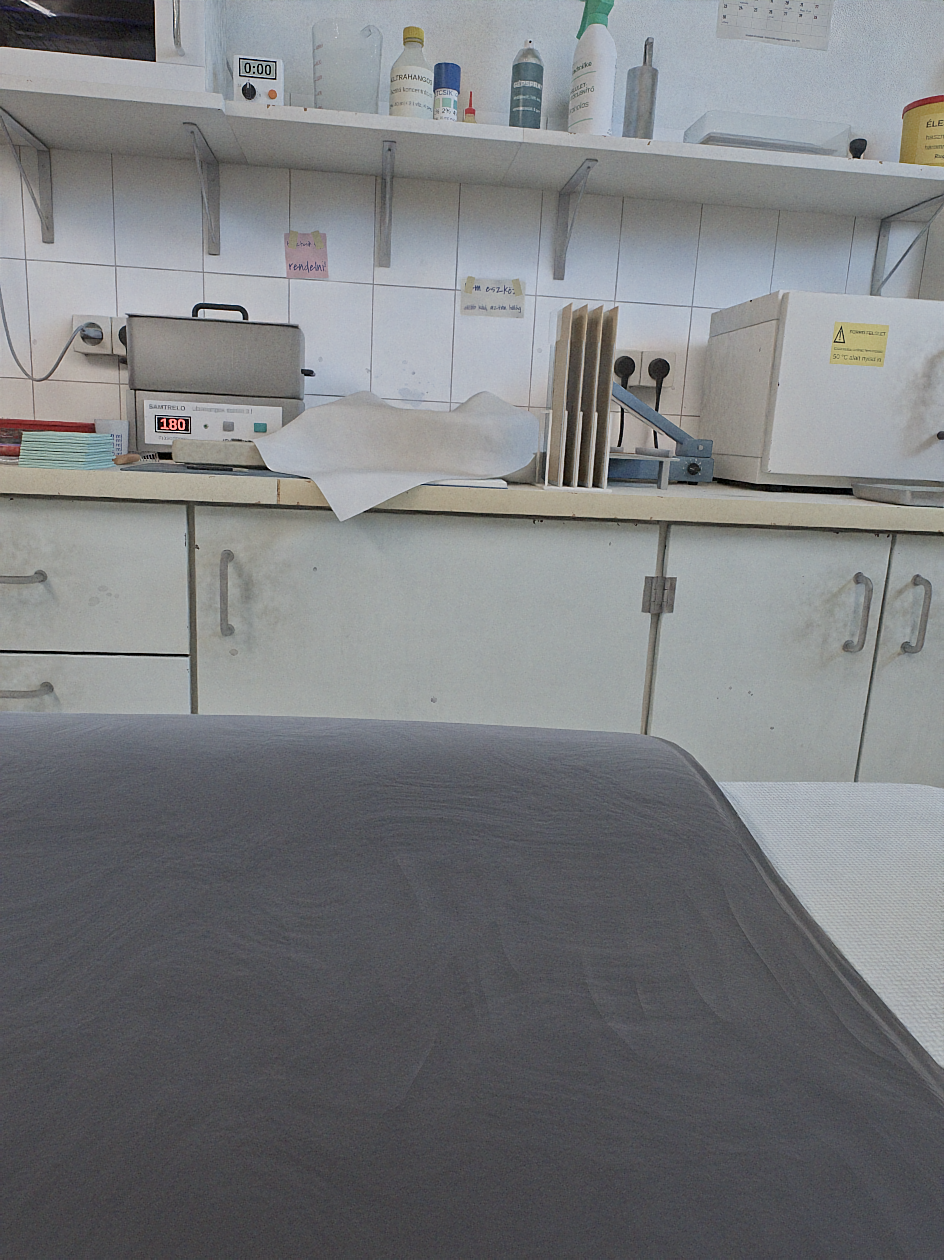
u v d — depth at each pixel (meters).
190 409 1.393
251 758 0.163
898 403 1.350
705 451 1.489
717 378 1.566
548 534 1.167
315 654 1.170
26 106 1.304
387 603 1.165
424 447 1.304
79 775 0.153
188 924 0.119
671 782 0.168
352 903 0.126
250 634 1.155
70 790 0.148
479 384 1.673
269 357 1.390
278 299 1.601
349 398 1.358
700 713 1.248
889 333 1.325
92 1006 0.102
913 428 1.361
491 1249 0.074
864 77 1.623
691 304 1.681
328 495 1.083
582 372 1.139
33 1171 0.080
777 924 0.129
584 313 1.135
